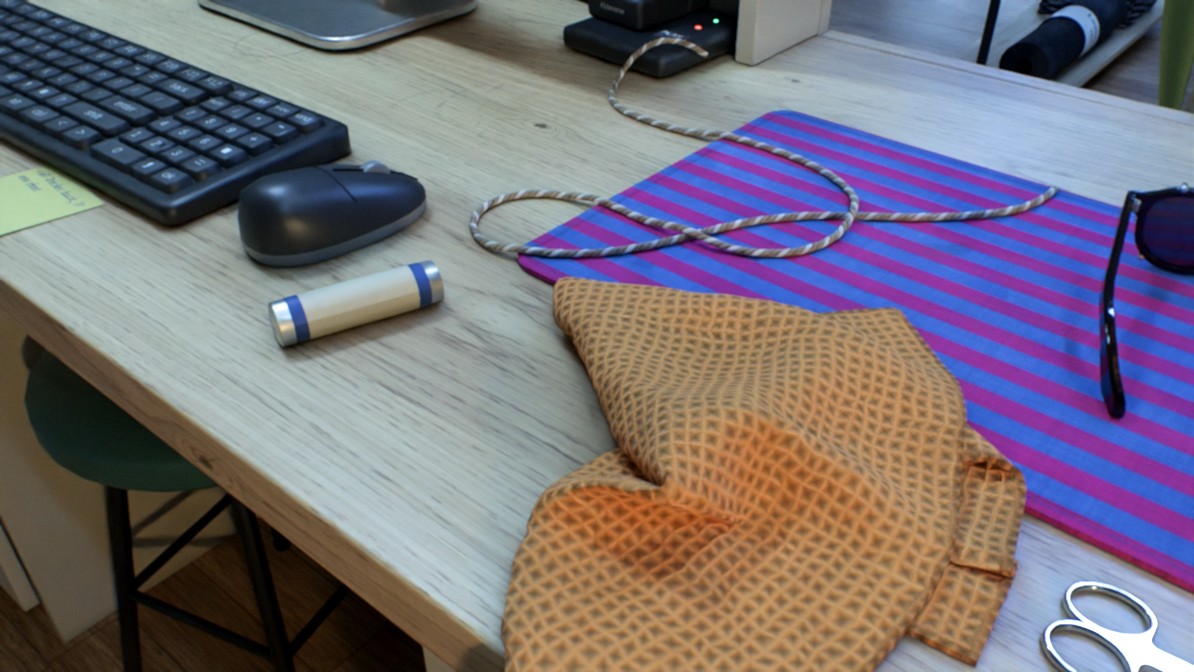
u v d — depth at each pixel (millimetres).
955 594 347
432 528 378
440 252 546
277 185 525
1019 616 346
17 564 1169
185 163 586
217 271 529
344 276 525
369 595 386
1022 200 589
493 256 543
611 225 563
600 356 427
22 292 512
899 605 341
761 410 366
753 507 370
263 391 446
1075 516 379
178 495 1298
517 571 351
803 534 365
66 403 881
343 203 532
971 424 423
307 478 400
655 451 352
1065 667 325
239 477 422
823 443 370
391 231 557
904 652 333
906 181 609
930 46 3047
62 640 1250
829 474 365
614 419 396
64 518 1181
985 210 570
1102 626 343
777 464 368
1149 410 431
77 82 684
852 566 354
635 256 535
